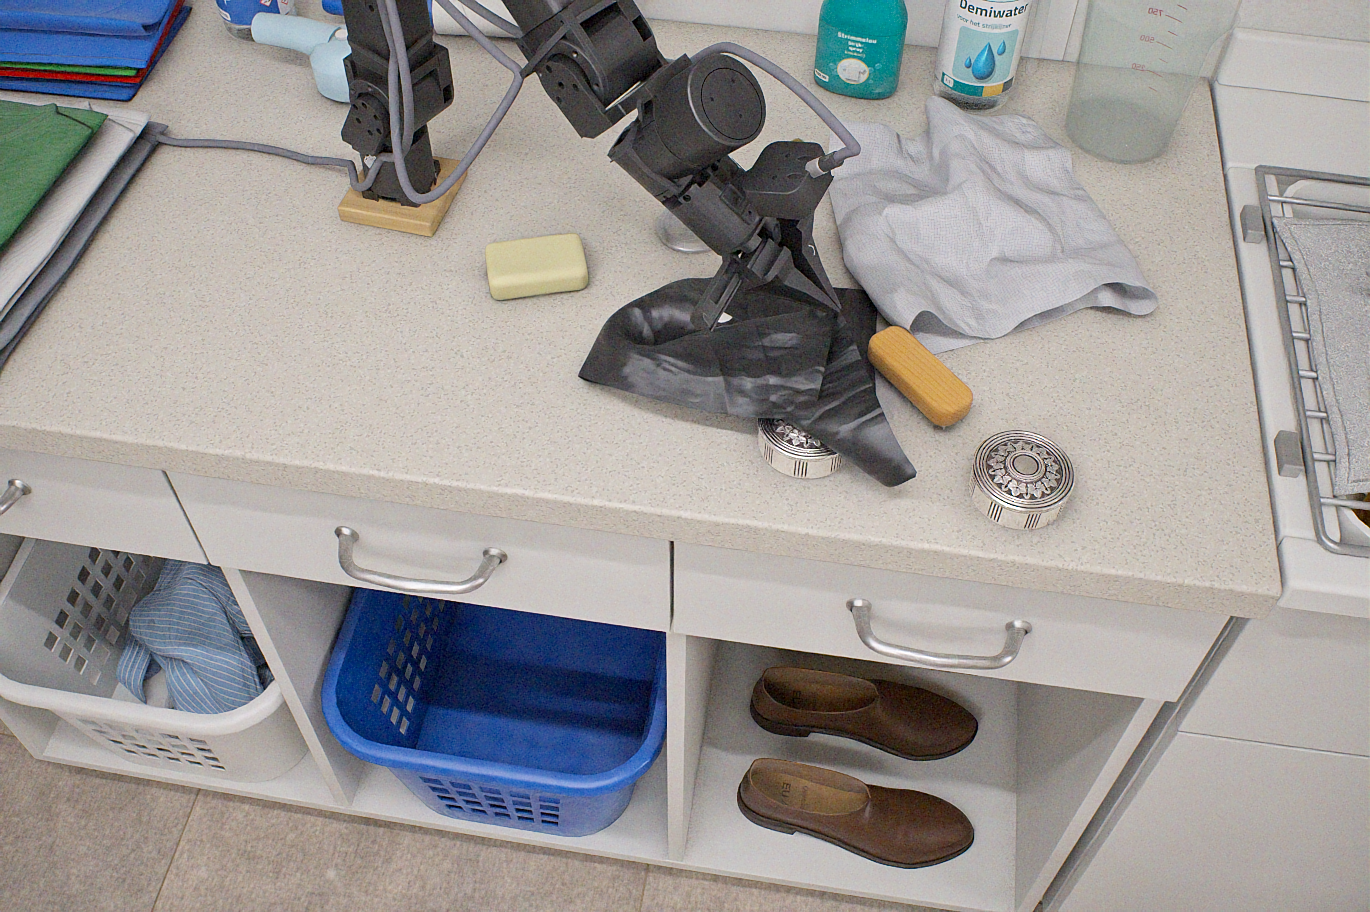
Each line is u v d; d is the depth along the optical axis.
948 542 0.959
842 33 1.223
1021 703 1.741
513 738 1.730
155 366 1.063
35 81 1.288
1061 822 1.412
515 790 1.501
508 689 1.774
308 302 1.107
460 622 1.838
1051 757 1.509
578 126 0.910
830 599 1.075
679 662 1.241
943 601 1.051
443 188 0.954
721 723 1.749
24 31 1.277
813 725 1.713
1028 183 1.180
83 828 1.756
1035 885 1.513
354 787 1.680
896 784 1.696
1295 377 1.045
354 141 1.102
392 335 1.084
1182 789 1.255
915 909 1.694
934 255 1.121
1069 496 0.955
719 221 0.930
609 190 1.193
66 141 1.149
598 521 0.998
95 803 1.778
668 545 1.053
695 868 1.636
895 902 1.699
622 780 1.414
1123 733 1.211
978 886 1.613
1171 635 1.037
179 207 1.180
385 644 1.614
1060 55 1.317
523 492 0.987
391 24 0.915
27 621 1.590
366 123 1.072
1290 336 1.071
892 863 1.622
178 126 1.251
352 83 1.063
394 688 1.650
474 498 1.001
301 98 1.277
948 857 1.620
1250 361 1.069
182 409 1.035
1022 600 1.033
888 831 1.605
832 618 1.097
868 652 1.130
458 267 1.132
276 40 1.254
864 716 1.691
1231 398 1.043
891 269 1.078
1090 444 1.014
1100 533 0.963
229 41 1.336
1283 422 1.028
